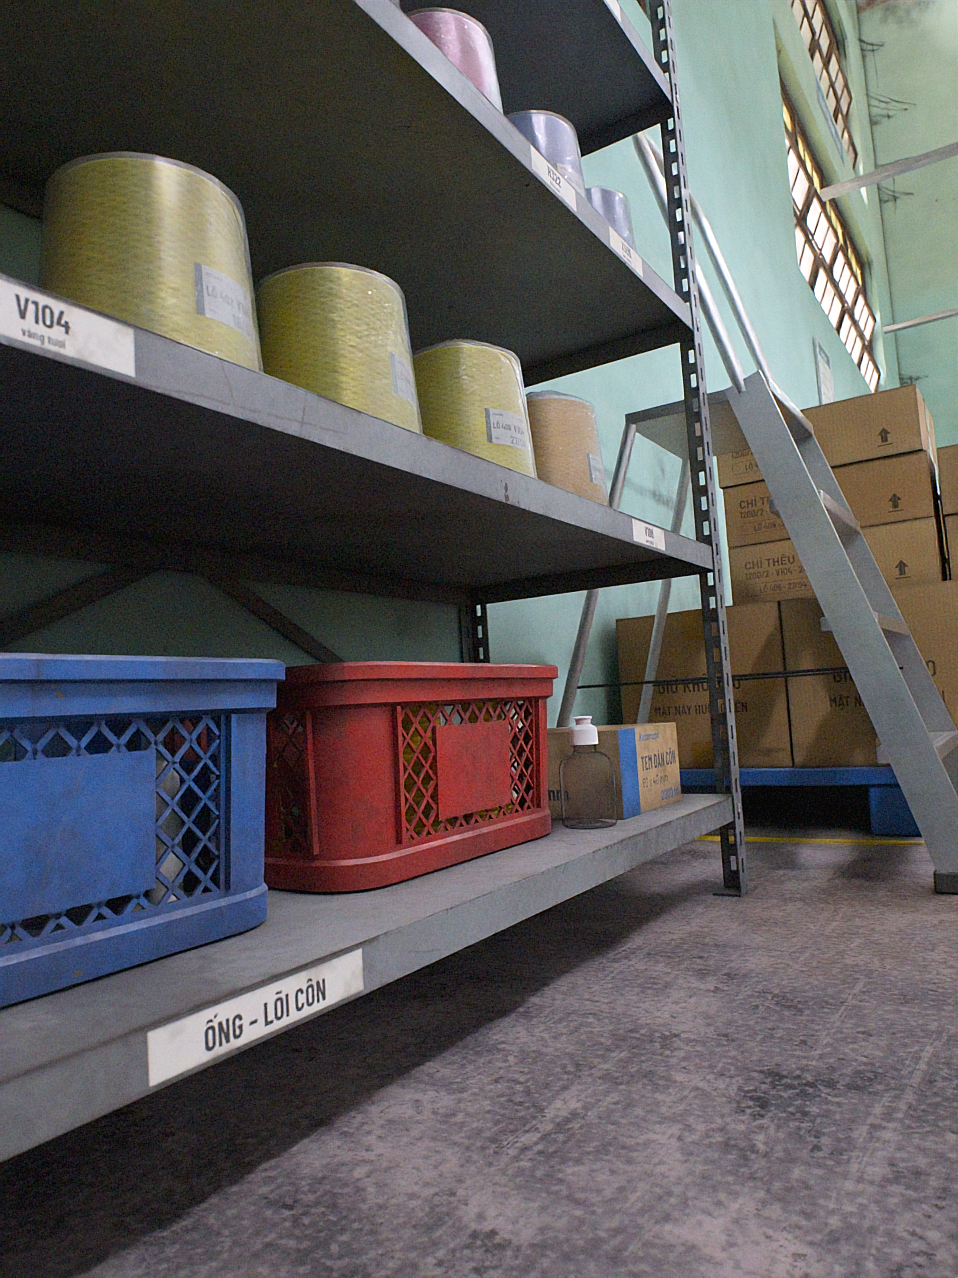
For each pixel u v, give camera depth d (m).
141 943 0.522
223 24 0.696
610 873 0.868
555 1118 0.589
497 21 1.157
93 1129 0.610
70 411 0.567
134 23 0.688
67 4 0.665
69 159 0.849
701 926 1.060
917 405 1.678
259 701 0.607
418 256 1.078
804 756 1.700
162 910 0.539
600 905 1.204
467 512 0.931
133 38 0.703
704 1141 0.545
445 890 0.697
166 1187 0.527
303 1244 0.462
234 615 1.072
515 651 1.638
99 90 0.759
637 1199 0.485
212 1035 0.451
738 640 1.783
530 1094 0.628
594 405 2.056
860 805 2.040
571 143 1.063
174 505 0.825
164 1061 0.426
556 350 1.393
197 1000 0.453
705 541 1.280
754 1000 0.792
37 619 0.852
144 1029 0.419
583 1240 0.451
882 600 1.551
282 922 0.619
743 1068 0.648
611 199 1.206
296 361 0.677
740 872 1.208
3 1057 0.386
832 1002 0.773
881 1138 0.533
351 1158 0.551
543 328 1.308
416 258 1.083
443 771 0.796
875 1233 0.439
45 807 0.478
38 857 0.473
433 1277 0.428
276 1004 0.489
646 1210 0.474
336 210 0.968
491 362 0.860
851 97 7.289
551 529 1.048
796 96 5.156
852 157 7.370
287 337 0.682
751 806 2.150
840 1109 0.574
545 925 1.113
